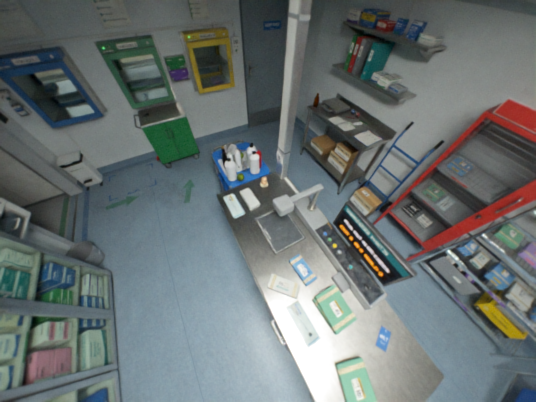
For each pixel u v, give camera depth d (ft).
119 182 8.792
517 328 4.673
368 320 3.292
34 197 7.480
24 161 6.417
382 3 5.485
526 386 4.779
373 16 5.199
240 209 4.637
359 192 7.972
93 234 7.149
